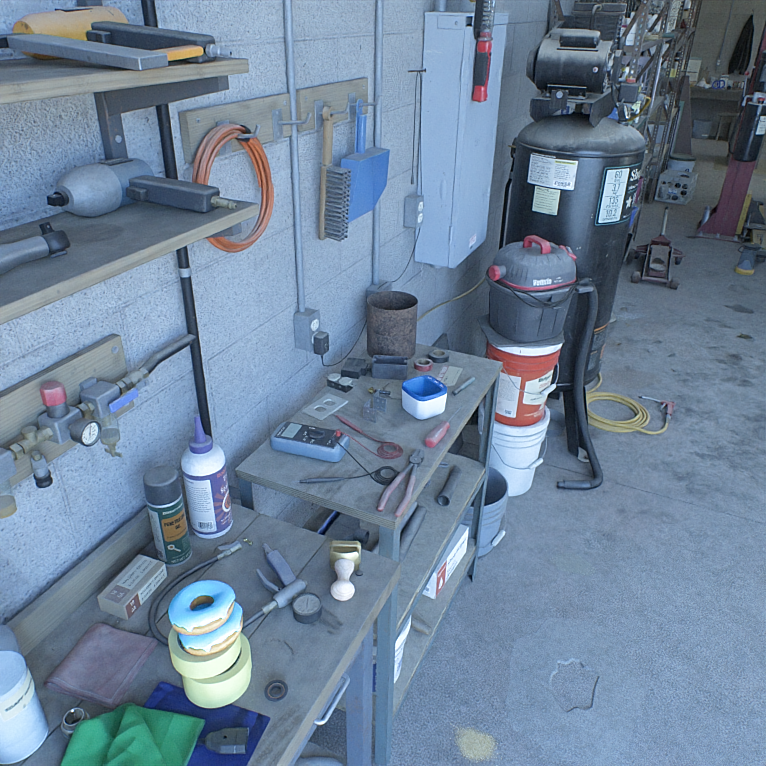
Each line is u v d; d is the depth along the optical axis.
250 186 1.450
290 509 1.988
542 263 2.341
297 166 1.565
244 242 1.366
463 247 2.428
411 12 1.970
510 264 2.383
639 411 3.435
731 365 3.959
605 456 3.136
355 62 1.738
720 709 2.016
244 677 1.031
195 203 0.996
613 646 2.203
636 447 3.205
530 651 2.177
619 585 2.439
